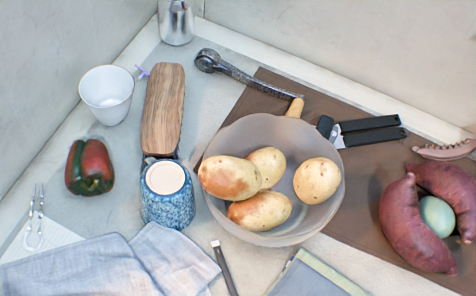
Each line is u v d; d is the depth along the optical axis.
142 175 0.760
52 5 0.733
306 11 0.941
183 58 1.007
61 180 0.845
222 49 1.028
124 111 0.868
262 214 0.768
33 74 0.764
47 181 0.843
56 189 0.836
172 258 0.788
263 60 1.024
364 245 0.834
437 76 0.916
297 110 0.932
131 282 0.754
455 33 0.831
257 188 0.764
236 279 0.786
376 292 0.794
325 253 0.822
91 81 0.877
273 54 1.034
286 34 1.006
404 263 0.822
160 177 0.758
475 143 0.939
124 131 0.907
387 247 0.835
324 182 0.767
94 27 0.871
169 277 0.768
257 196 0.776
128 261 0.763
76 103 0.926
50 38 0.765
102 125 0.909
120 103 0.834
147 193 0.746
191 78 0.982
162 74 0.927
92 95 0.891
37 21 0.716
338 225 0.849
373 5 0.865
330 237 0.837
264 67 1.013
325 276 0.784
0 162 0.774
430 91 0.950
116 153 0.883
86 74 0.861
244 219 0.767
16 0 0.652
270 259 0.809
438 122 0.984
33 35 0.722
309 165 0.784
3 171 0.791
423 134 0.964
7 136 0.765
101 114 0.849
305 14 0.947
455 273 0.798
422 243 0.773
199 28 1.054
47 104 0.837
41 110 0.827
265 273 0.796
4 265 0.756
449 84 0.917
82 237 0.796
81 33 0.841
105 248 0.788
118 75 0.887
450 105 0.953
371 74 0.986
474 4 0.774
